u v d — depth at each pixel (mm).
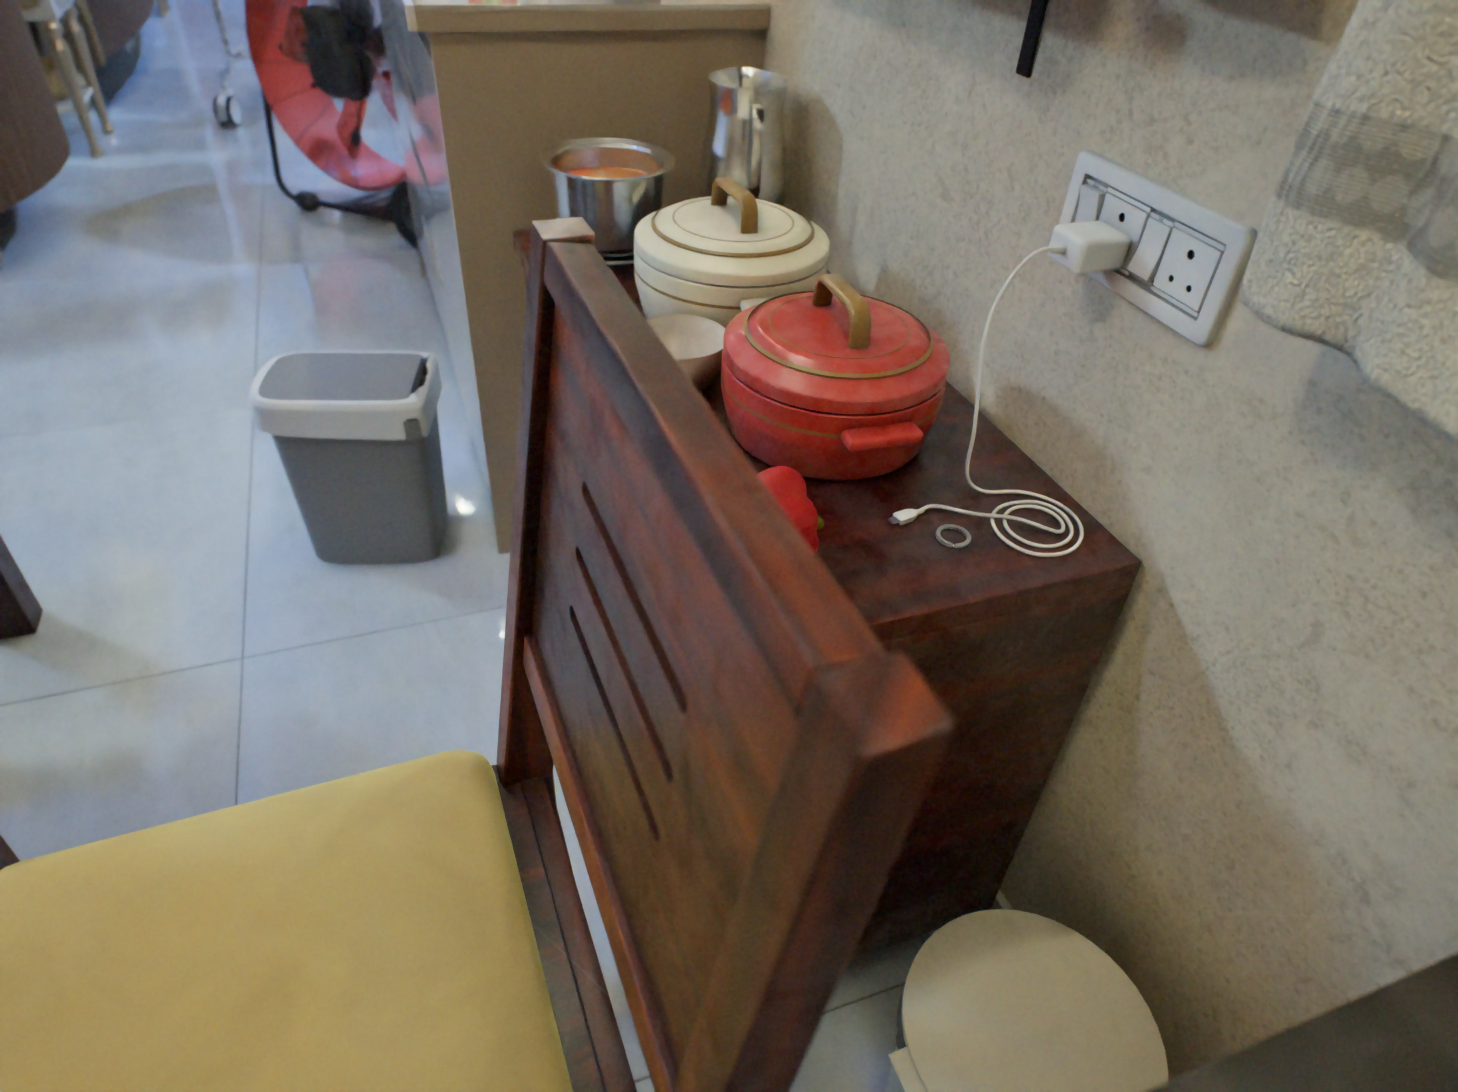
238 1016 576
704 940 405
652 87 1289
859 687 268
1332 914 675
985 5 853
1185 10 655
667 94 1302
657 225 1013
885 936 1061
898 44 997
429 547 1646
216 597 1563
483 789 744
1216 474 702
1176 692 782
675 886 436
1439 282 430
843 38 1102
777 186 1221
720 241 974
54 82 3114
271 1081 549
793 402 785
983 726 848
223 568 1620
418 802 711
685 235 982
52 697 1379
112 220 2793
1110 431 800
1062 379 846
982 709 829
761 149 1136
